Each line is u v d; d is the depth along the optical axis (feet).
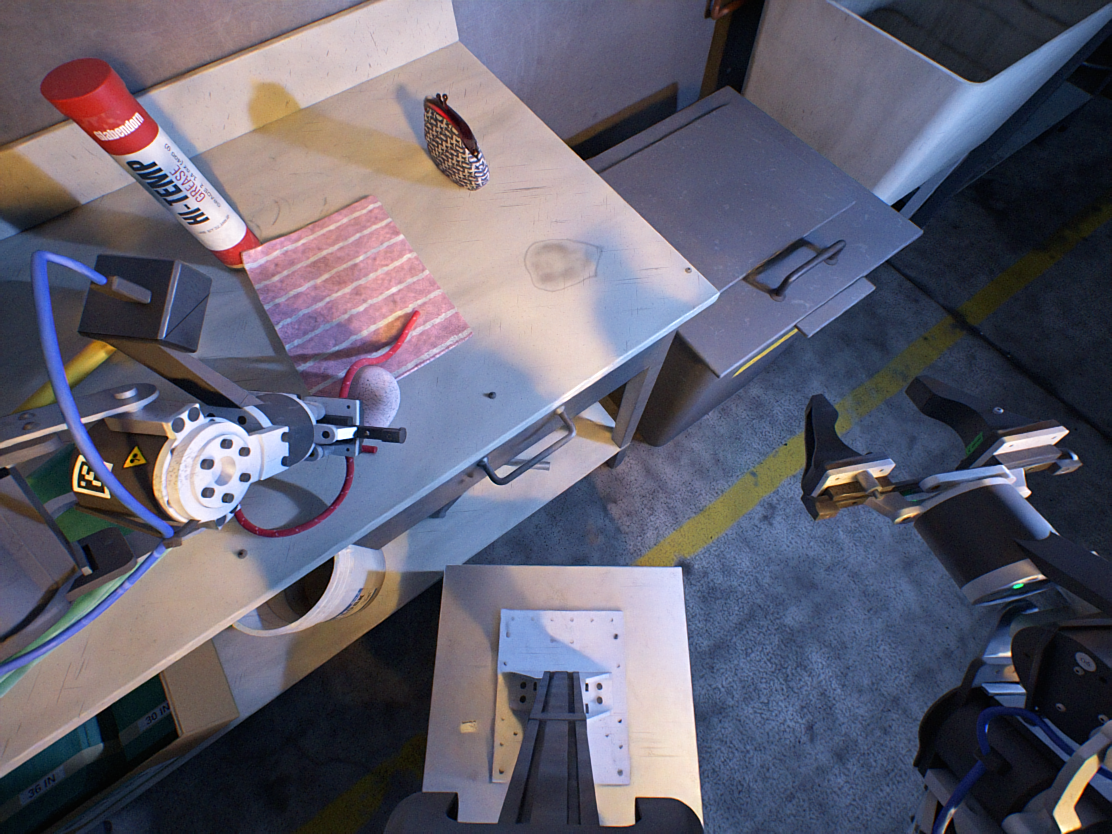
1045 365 4.964
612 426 3.969
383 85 2.418
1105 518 4.338
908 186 3.458
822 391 4.895
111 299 0.713
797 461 4.606
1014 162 6.122
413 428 1.670
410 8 2.298
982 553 0.819
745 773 3.639
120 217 2.093
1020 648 0.793
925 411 1.127
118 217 2.093
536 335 1.812
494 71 2.869
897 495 0.948
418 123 2.299
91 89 1.289
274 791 3.651
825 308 2.699
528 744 1.321
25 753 1.312
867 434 4.701
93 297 0.714
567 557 4.293
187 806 3.624
